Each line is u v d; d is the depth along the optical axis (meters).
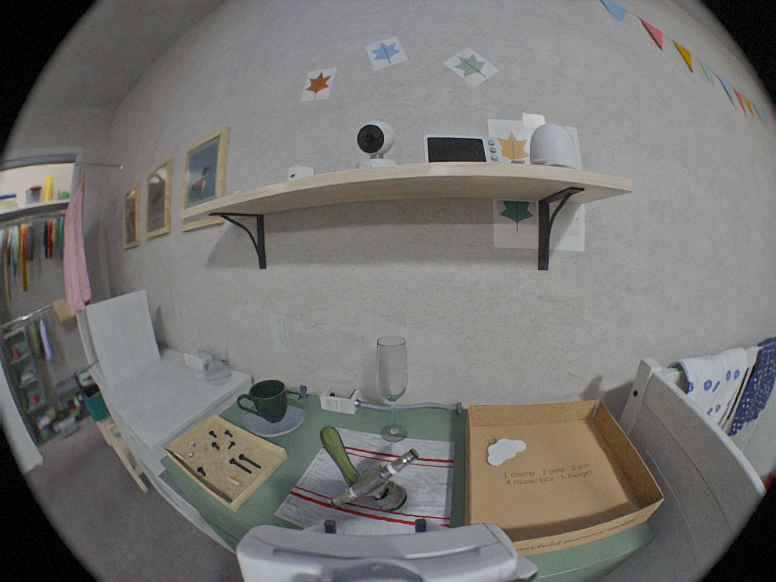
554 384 0.534
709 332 0.382
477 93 0.446
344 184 0.356
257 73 0.533
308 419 0.542
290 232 0.602
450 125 0.476
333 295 0.608
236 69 0.542
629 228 0.426
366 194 0.452
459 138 0.395
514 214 0.486
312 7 0.450
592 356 0.500
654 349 0.452
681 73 0.227
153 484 0.629
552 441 0.418
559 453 0.380
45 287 0.650
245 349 0.716
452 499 0.327
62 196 0.671
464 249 0.524
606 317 0.477
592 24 0.298
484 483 0.349
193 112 0.608
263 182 0.593
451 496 0.333
